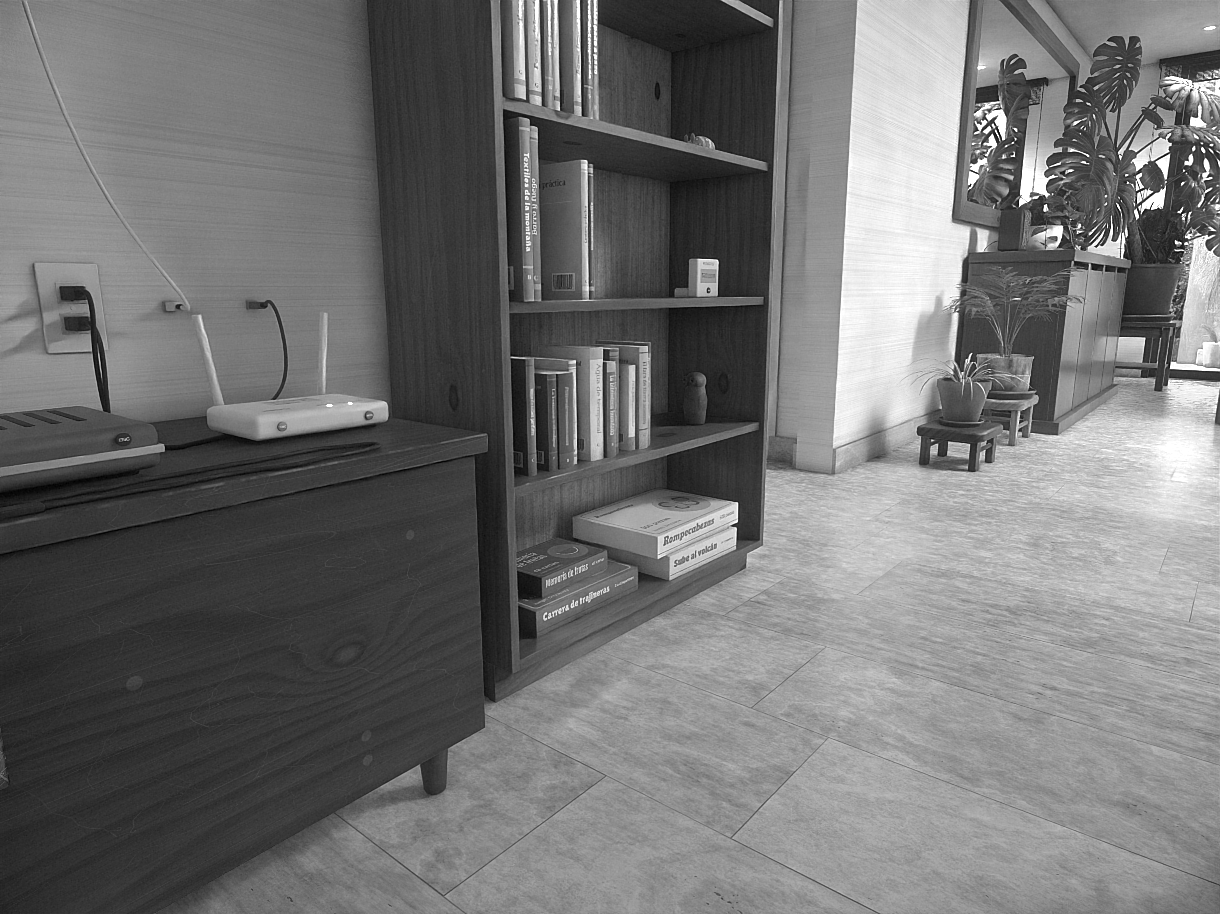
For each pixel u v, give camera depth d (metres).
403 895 0.916
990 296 3.882
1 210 0.951
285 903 0.905
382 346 1.389
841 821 1.040
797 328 3.103
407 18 1.207
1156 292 5.326
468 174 1.175
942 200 3.589
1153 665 1.466
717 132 1.826
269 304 1.222
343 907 0.898
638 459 1.517
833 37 2.734
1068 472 3.010
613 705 1.334
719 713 1.307
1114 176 4.778
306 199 1.246
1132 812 1.055
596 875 0.946
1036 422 3.814
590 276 1.379
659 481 2.061
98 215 1.029
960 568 1.980
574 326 1.729
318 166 1.255
